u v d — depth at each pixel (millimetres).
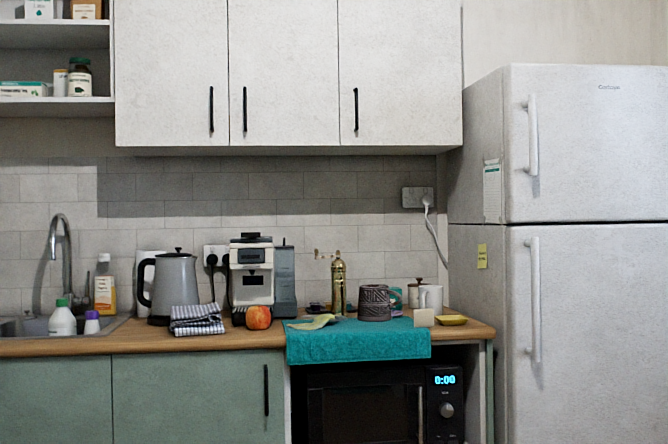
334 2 2107
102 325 2235
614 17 2578
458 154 2292
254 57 2075
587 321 1857
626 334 1872
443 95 2151
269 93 2080
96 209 2324
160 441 1793
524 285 1834
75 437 1765
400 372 1901
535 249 1775
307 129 2095
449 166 2400
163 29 2040
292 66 2090
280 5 2085
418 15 2141
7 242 2286
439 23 2150
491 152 1974
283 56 2086
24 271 2293
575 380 1853
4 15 2284
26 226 2294
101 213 2326
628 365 1873
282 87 2086
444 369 1917
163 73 2040
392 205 2457
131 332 1925
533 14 2536
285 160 2407
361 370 1900
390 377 1897
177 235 2359
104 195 2327
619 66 1872
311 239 2419
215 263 2322
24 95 2128
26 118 2302
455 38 2156
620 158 1871
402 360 2016
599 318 1862
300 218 2414
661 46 2524
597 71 1862
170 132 2042
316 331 1871
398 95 2132
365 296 2041
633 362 1875
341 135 2109
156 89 2037
